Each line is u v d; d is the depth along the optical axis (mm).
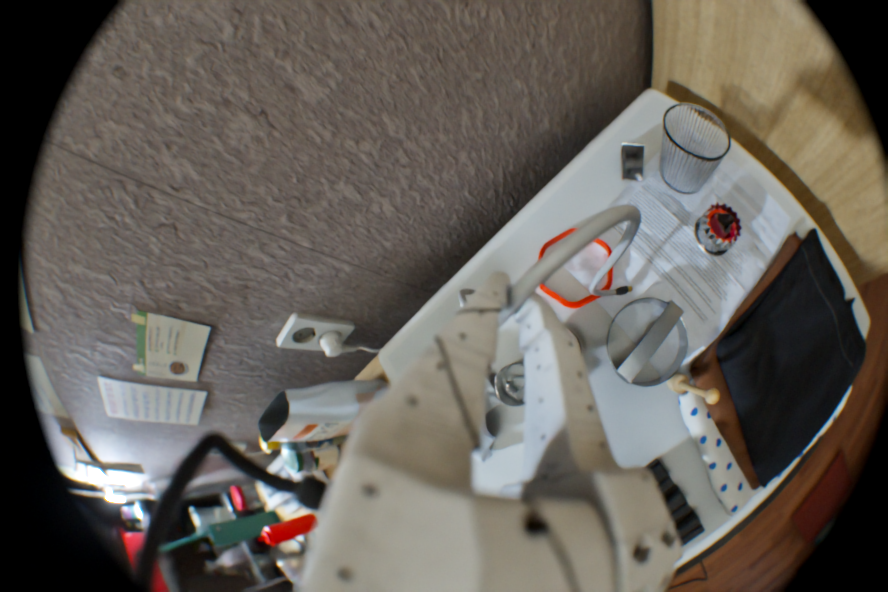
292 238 251
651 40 281
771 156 208
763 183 191
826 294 111
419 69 197
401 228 341
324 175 226
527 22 198
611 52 277
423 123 246
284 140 177
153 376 203
